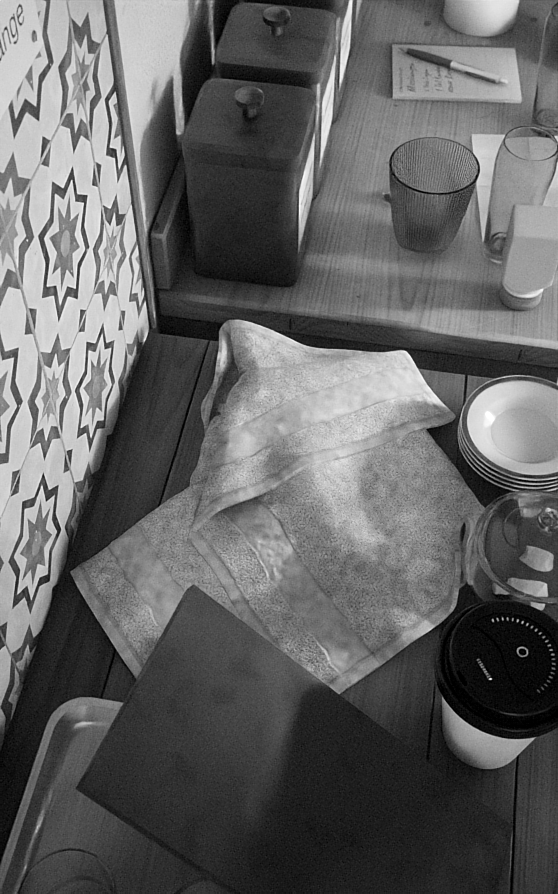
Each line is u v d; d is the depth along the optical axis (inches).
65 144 27.47
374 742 26.24
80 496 33.43
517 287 38.43
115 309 34.19
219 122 36.38
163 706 23.46
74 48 27.15
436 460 34.83
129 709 22.99
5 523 27.20
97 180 30.54
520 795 28.59
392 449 35.04
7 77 22.79
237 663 24.95
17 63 23.21
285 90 37.50
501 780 28.84
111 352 34.47
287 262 39.21
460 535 31.94
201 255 39.68
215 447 34.62
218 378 36.60
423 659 31.03
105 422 34.99
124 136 32.13
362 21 51.46
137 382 37.53
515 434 34.95
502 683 25.59
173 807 22.66
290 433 34.35
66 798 28.53
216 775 23.51
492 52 49.53
